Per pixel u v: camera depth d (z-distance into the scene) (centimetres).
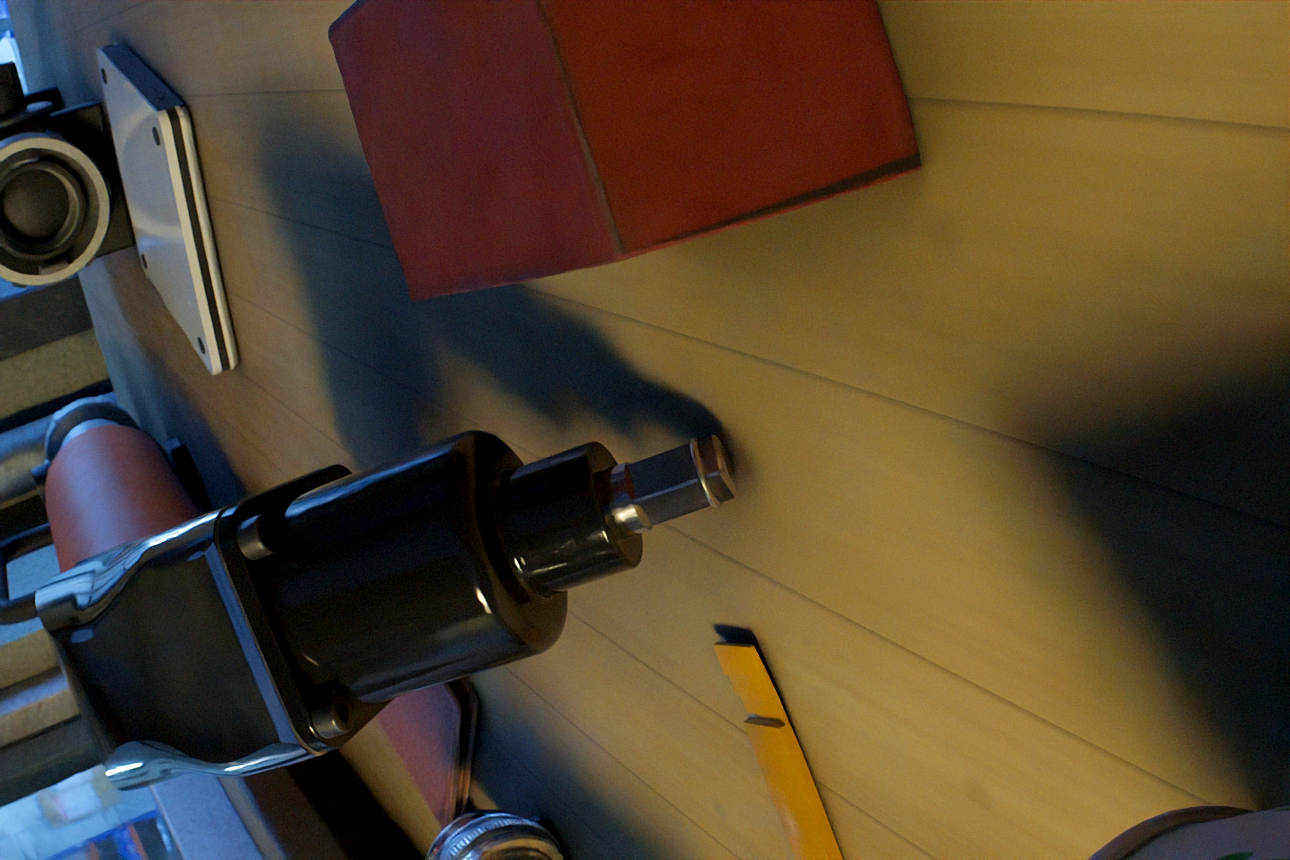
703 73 14.6
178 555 22.5
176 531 23.0
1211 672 15.2
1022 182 15.1
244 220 48.9
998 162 15.3
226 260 54.3
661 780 32.4
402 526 22.3
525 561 22.8
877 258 18.0
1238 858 10.6
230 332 57.7
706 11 14.6
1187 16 12.2
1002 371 16.7
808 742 25.0
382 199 20.0
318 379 47.2
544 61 13.8
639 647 30.4
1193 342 13.8
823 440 20.8
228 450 71.2
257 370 56.3
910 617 20.5
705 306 22.4
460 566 21.9
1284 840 10.4
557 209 14.9
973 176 15.8
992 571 18.3
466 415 34.7
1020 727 19.0
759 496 23.2
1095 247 14.5
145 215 60.9
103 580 23.7
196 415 77.4
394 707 52.8
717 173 14.7
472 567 21.8
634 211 14.2
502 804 47.2
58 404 141.3
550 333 28.2
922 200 16.8
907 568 20.1
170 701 23.2
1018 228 15.5
